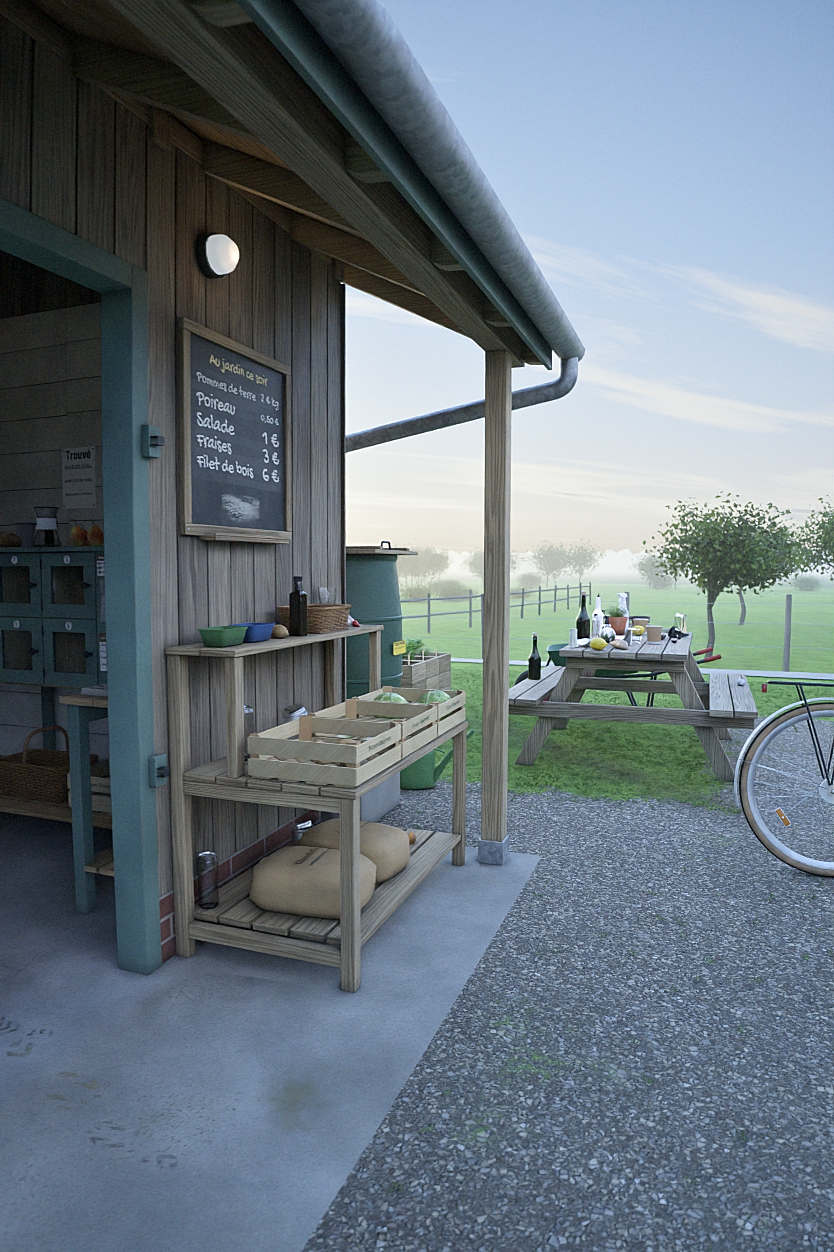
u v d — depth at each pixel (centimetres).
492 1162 162.4
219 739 272.9
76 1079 187.4
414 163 181.6
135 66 190.8
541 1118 176.2
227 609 275.3
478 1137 170.1
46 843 353.1
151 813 238.6
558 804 419.8
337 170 171.8
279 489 303.9
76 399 392.0
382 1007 222.6
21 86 182.8
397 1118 176.4
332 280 342.1
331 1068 194.2
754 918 279.3
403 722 262.6
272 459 298.3
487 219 204.2
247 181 246.8
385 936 266.8
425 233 223.4
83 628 323.2
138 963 239.0
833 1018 214.1
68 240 199.3
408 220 210.8
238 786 239.3
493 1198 152.4
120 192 217.1
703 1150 164.6
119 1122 172.6
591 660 481.2
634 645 497.7
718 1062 195.8
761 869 325.7
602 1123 174.2
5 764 362.4
